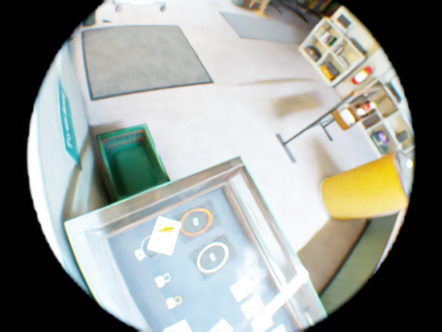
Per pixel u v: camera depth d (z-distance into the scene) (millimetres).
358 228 1970
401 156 1313
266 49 2975
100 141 1006
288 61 3100
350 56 3095
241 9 3471
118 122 1419
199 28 2491
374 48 2636
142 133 1215
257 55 2748
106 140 1076
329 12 5074
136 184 1189
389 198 1263
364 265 1335
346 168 2372
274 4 4708
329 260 1615
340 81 3357
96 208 727
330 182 1879
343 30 2785
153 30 2085
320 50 3559
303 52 3526
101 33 1753
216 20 2804
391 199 1250
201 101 1861
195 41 2299
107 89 1498
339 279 1385
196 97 1859
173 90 1783
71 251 330
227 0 3454
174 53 2028
